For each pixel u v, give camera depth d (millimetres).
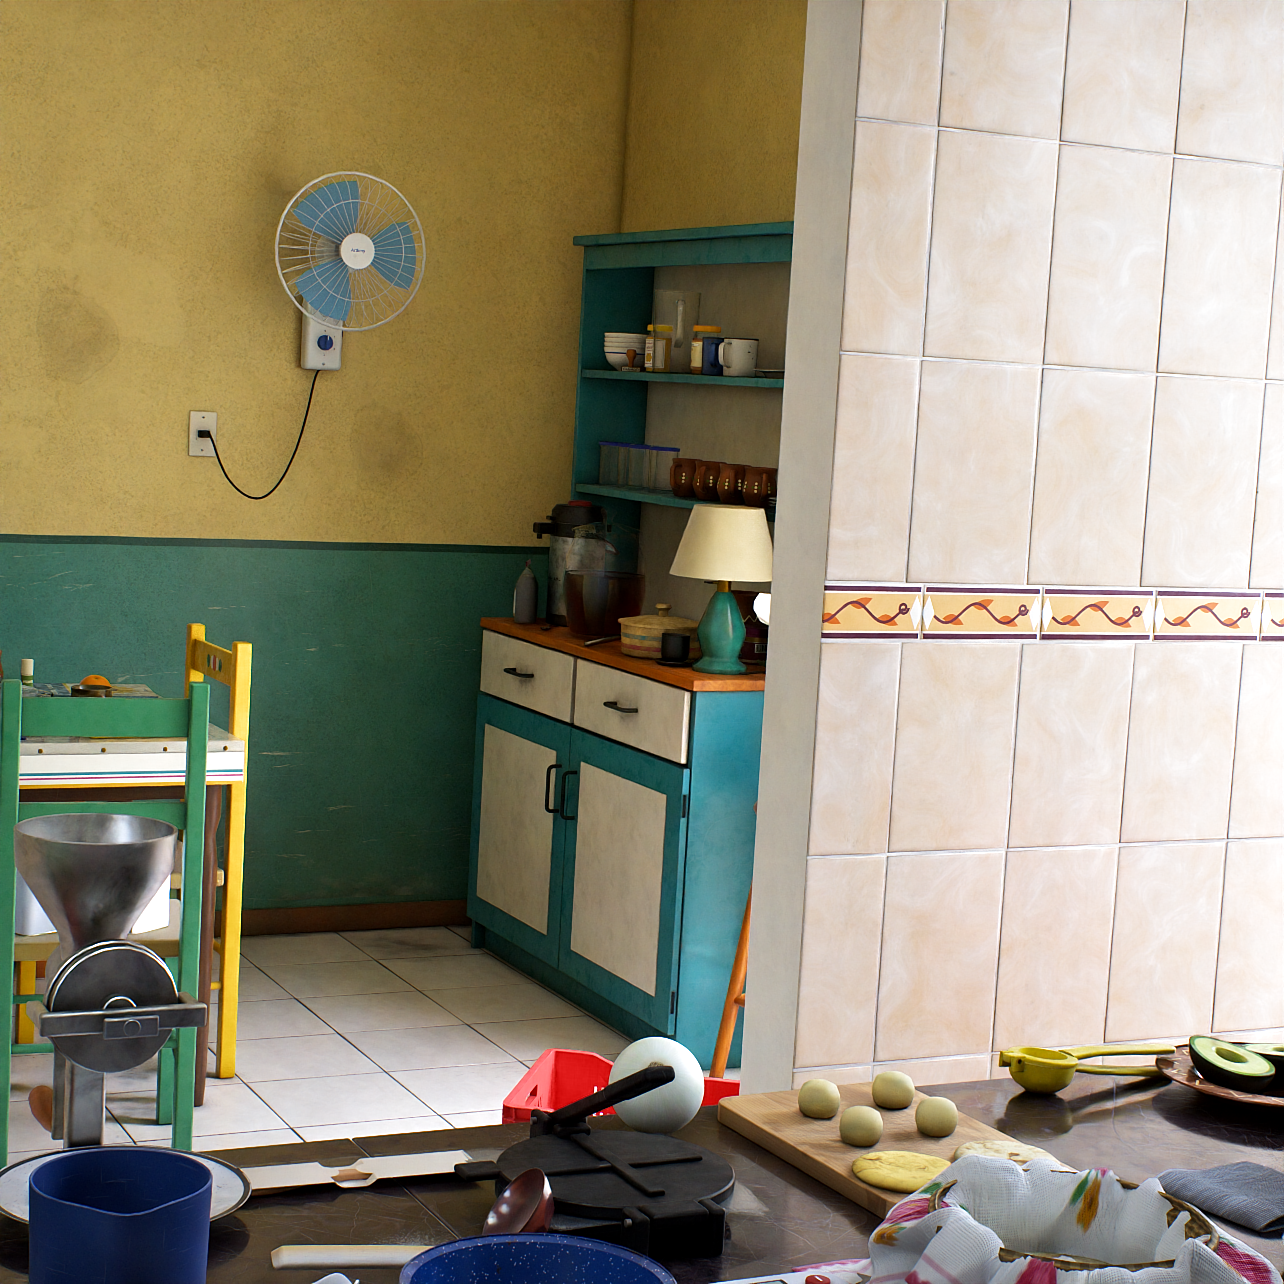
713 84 6142
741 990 5221
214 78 6091
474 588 6568
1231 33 3463
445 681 6564
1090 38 3358
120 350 6069
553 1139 1977
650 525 6407
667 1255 1828
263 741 6357
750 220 5963
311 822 6443
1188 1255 1656
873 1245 1762
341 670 6429
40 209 5942
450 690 6573
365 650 6452
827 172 3276
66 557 6072
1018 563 3410
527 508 6609
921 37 3240
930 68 3252
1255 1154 2162
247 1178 1888
